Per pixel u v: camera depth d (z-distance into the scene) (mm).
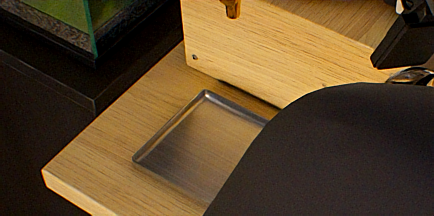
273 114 882
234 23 834
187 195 803
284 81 850
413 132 95
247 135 860
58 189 831
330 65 796
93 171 826
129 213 794
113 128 864
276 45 820
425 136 94
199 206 802
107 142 851
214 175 825
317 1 793
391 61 415
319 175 98
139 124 868
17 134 1139
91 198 804
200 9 849
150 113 879
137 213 794
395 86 107
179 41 1057
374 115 100
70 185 814
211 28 859
